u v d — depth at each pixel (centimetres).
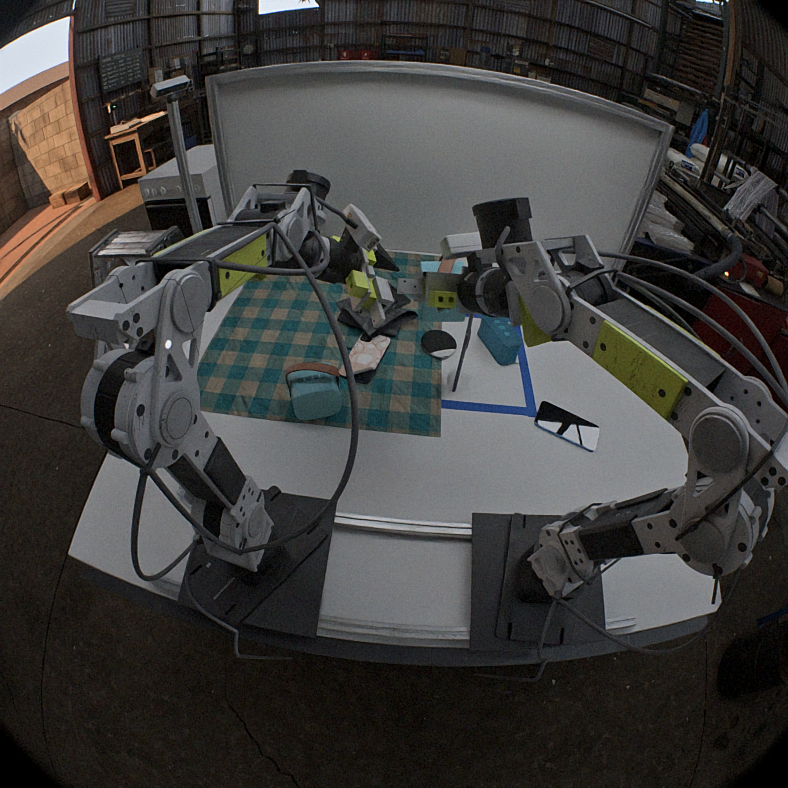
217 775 69.2
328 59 604.5
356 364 82.8
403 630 48.5
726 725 66.0
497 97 77.4
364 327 86.9
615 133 78.2
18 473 132.0
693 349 24.2
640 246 150.2
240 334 88.7
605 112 74.4
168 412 23.9
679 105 310.2
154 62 353.2
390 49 583.6
